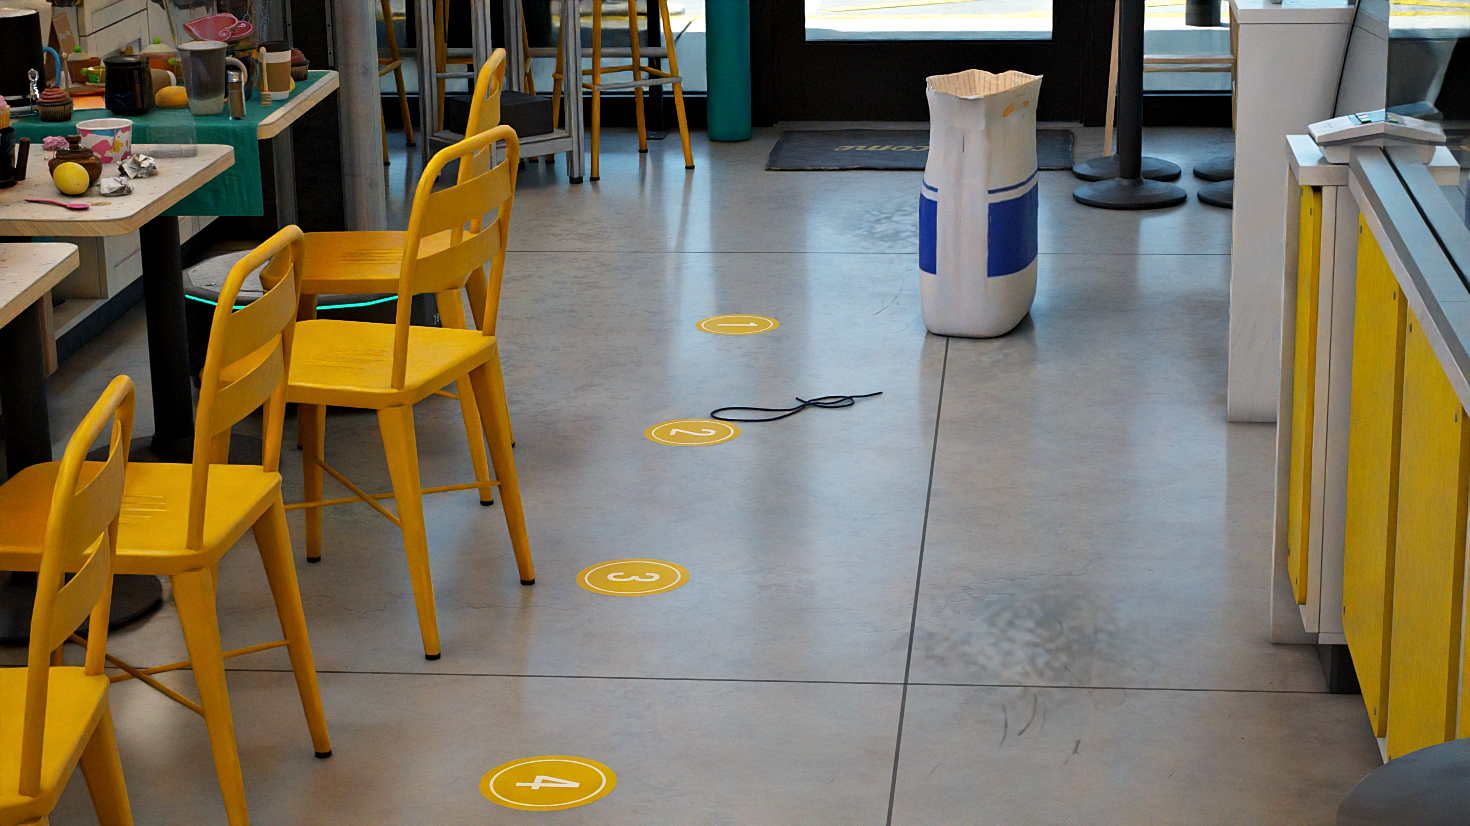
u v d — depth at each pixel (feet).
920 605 15.765
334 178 20.309
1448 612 10.523
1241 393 19.059
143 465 13.555
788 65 30.103
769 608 15.766
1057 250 24.222
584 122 30.369
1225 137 29.065
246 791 13.470
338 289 17.335
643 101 30.237
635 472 18.281
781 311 22.340
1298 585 14.290
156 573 12.341
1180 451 18.491
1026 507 17.420
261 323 12.453
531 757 13.789
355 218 20.353
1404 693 11.727
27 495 13.184
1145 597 15.819
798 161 28.146
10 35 17.041
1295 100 18.479
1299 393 14.343
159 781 13.607
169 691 12.909
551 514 17.472
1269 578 16.083
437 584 16.264
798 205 26.235
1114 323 21.763
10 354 15.505
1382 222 12.307
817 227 25.300
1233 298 18.885
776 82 30.096
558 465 18.464
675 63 27.771
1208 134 29.244
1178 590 15.920
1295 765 13.522
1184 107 29.643
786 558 16.583
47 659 9.649
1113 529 16.978
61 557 9.560
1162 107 29.667
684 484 18.012
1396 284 12.120
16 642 15.486
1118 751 13.726
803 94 30.175
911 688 14.569
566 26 26.990
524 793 13.373
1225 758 13.619
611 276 23.618
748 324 21.948
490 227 15.427
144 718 14.385
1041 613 15.603
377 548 16.908
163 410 18.312
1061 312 22.130
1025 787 13.333
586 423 19.397
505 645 15.288
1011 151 21.172
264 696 14.642
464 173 17.117
